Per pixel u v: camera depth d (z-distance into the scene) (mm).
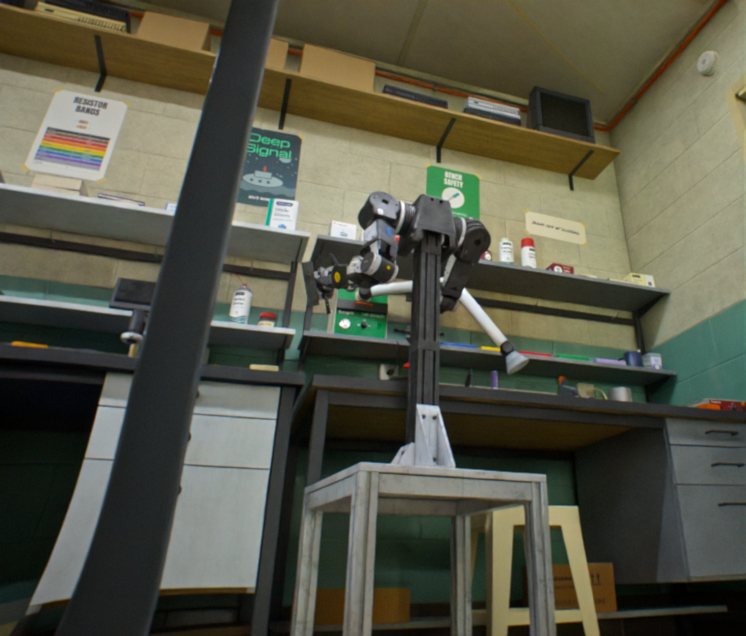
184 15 2892
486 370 2610
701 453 1996
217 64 434
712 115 2783
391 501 1575
